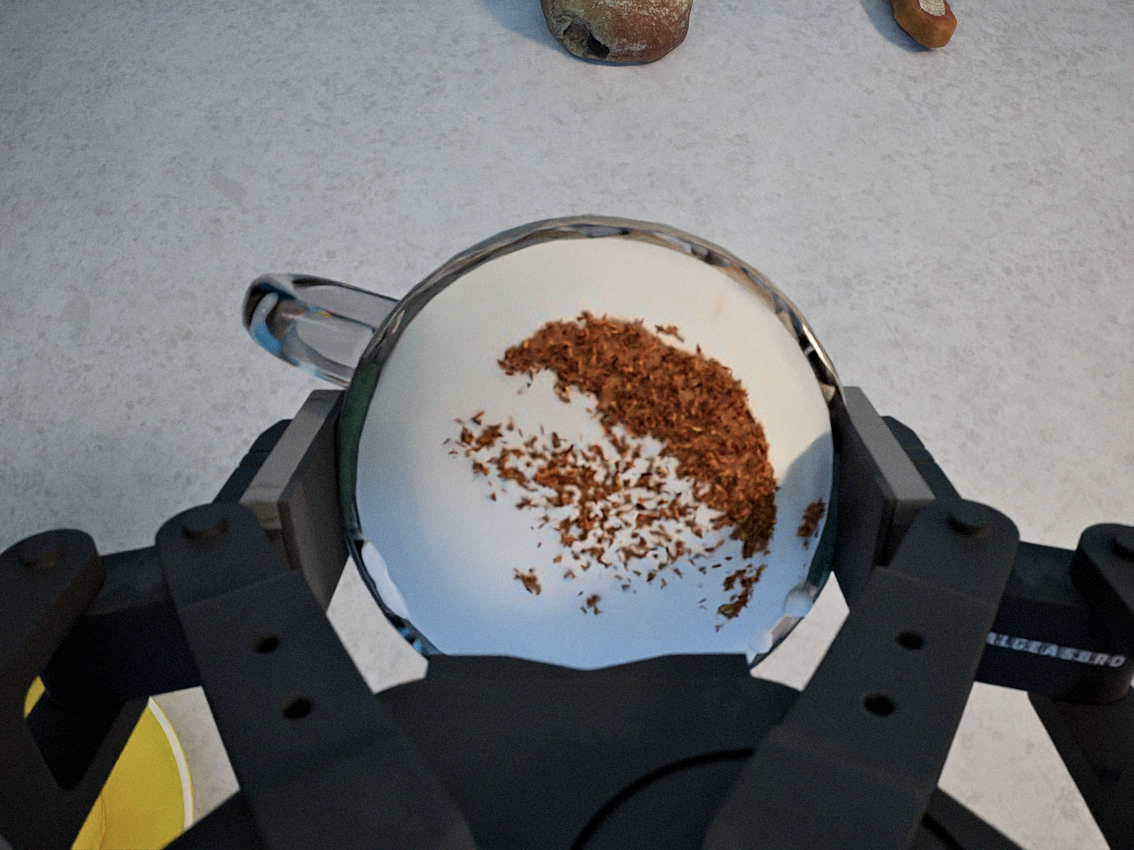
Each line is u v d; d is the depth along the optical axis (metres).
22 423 0.414
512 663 0.079
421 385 0.115
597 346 0.111
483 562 0.116
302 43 0.532
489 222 0.463
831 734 0.062
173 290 0.448
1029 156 0.483
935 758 0.059
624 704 0.073
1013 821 0.328
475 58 0.521
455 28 0.534
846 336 0.429
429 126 0.496
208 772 0.341
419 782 0.055
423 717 0.071
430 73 0.516
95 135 0.501
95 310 0.443
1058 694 0.095
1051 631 0.091
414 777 0.056
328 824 0.052
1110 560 0.088
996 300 0.438
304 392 0.419
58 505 0.394
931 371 0.420
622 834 0.061
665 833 0.061
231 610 0.075
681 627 0.120
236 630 0.072
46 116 0.511
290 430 0.120
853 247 0.454
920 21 0.503
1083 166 0.480
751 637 0.126
